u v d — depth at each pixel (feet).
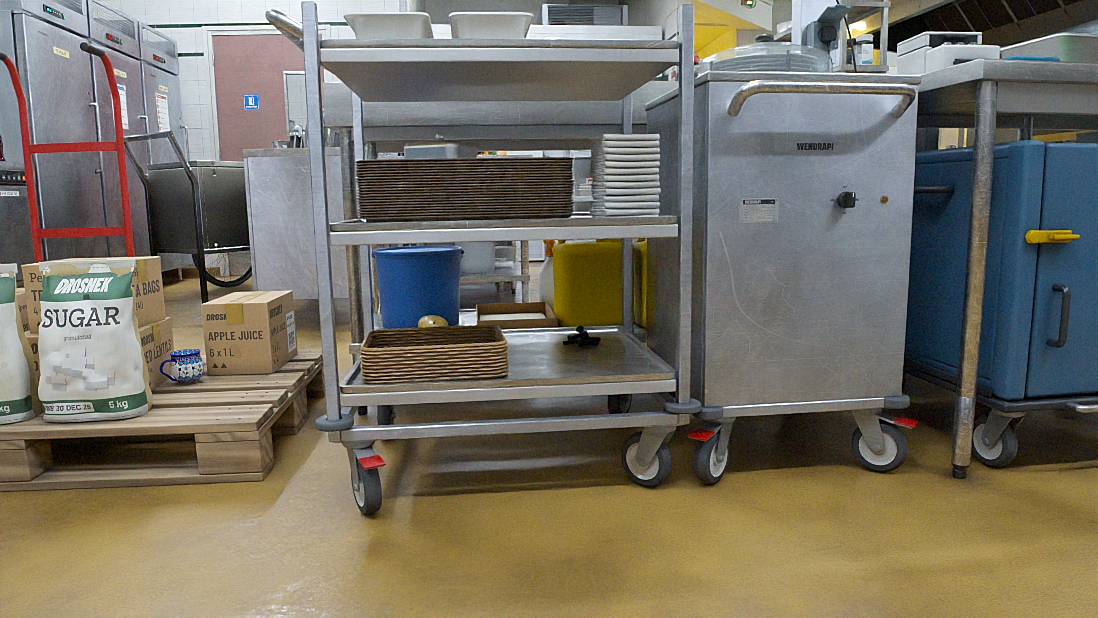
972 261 4.811
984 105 4.636
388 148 8.240
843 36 11.217
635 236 4.606
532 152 22.570
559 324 7.266
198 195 14.547
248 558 4.116
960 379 4.965
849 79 4.674
